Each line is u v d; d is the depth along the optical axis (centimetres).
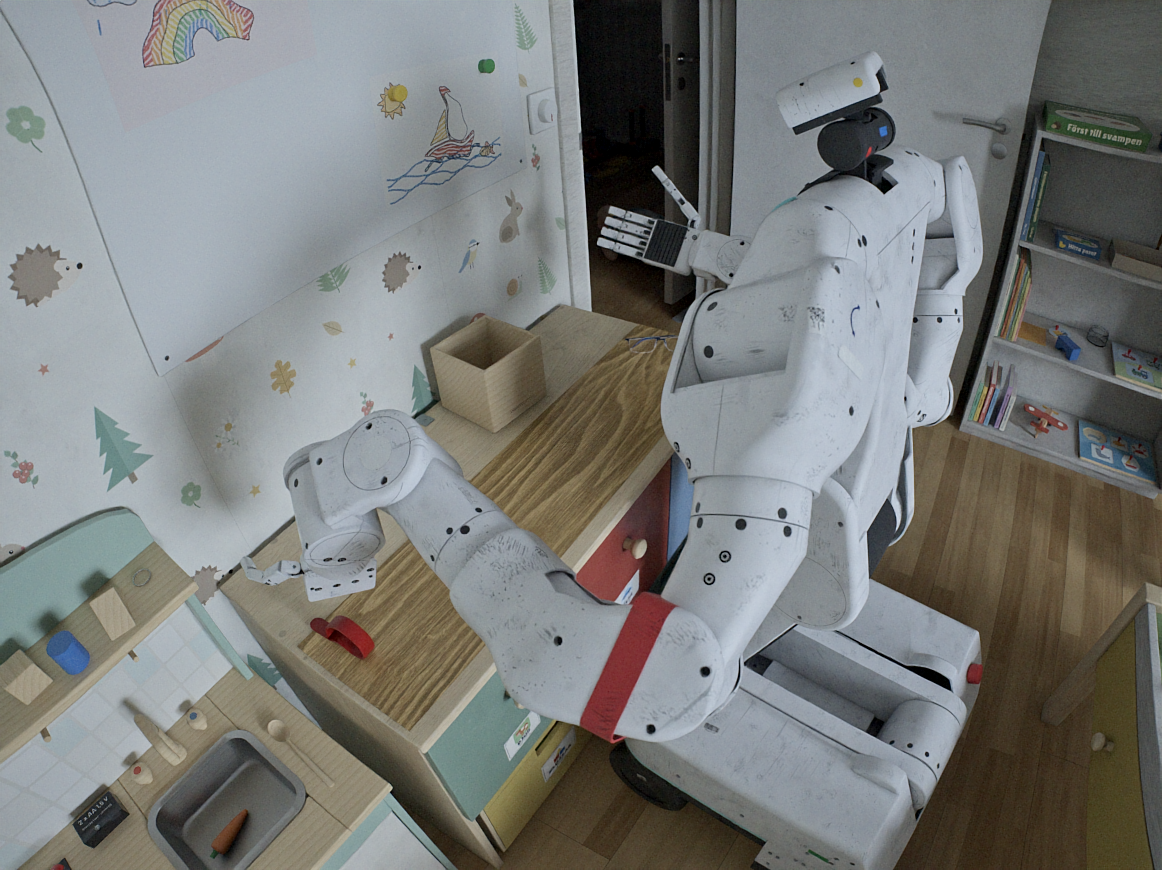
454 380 116.6
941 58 152.9
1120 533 166.7
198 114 67.7
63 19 51.2
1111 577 155.0
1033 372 204.5
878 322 49.1
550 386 127.5
